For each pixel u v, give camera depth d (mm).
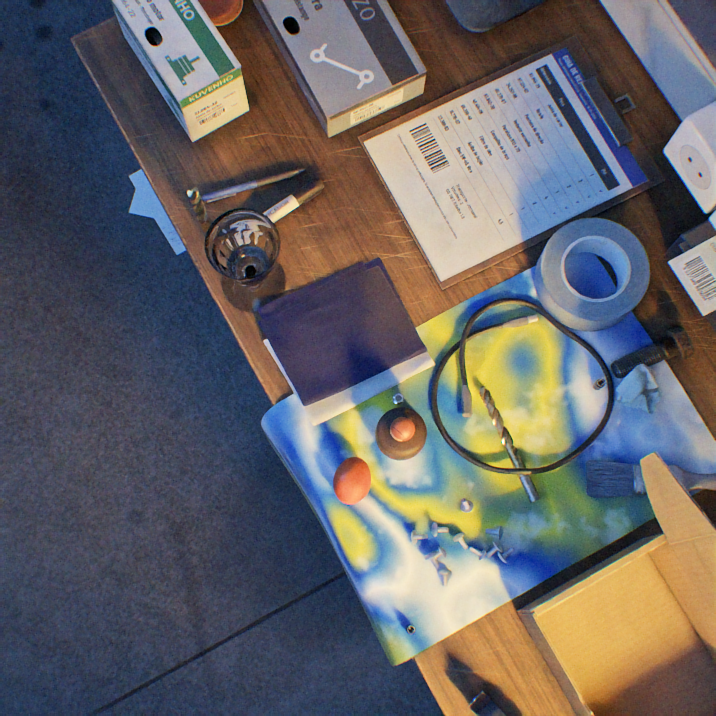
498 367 1341
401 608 1273
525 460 1315
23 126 2388
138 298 2299
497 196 1389
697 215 1387
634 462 1314
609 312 1304
